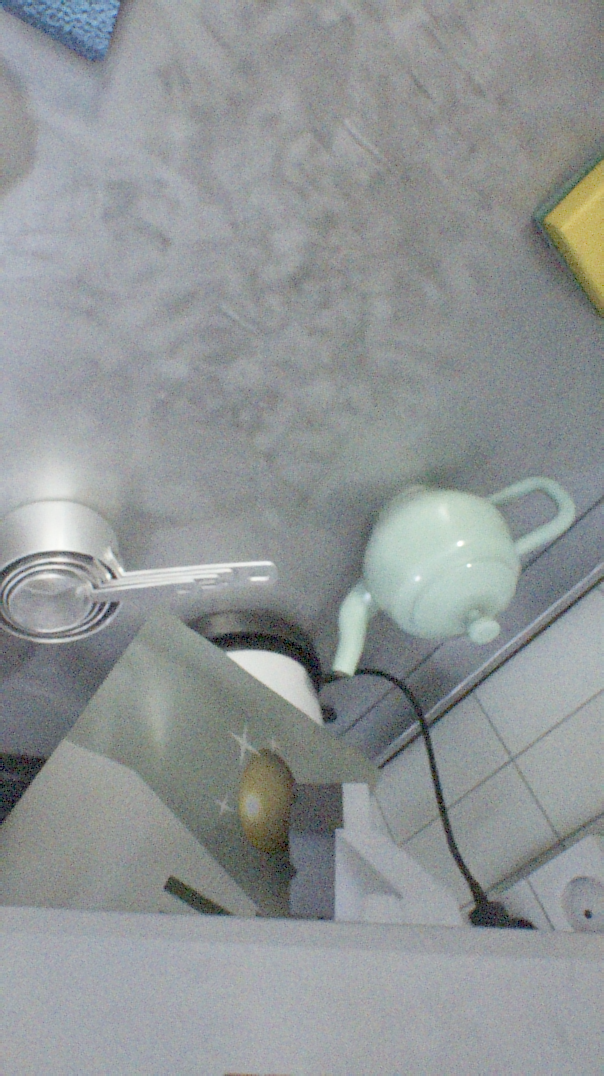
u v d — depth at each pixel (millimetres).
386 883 101
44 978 74
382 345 426
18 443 402
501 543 462
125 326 374
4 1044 66
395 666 667
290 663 552
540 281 427
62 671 542
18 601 431
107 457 425
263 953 77
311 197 356
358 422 460
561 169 383
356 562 552
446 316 425
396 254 389
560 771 550
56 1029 68
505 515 564
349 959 76
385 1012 69
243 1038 67
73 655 533
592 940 79
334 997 71
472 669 626
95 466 427
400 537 468
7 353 366
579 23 337
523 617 603
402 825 648
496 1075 63
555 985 72
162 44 297
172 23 293
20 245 334
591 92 360
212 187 340
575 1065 64
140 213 339
